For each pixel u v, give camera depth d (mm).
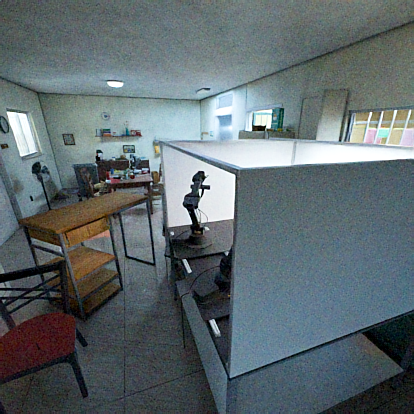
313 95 2408
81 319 2094
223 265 1191
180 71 3408
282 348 854
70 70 3377
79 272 2020
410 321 1552
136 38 2165
